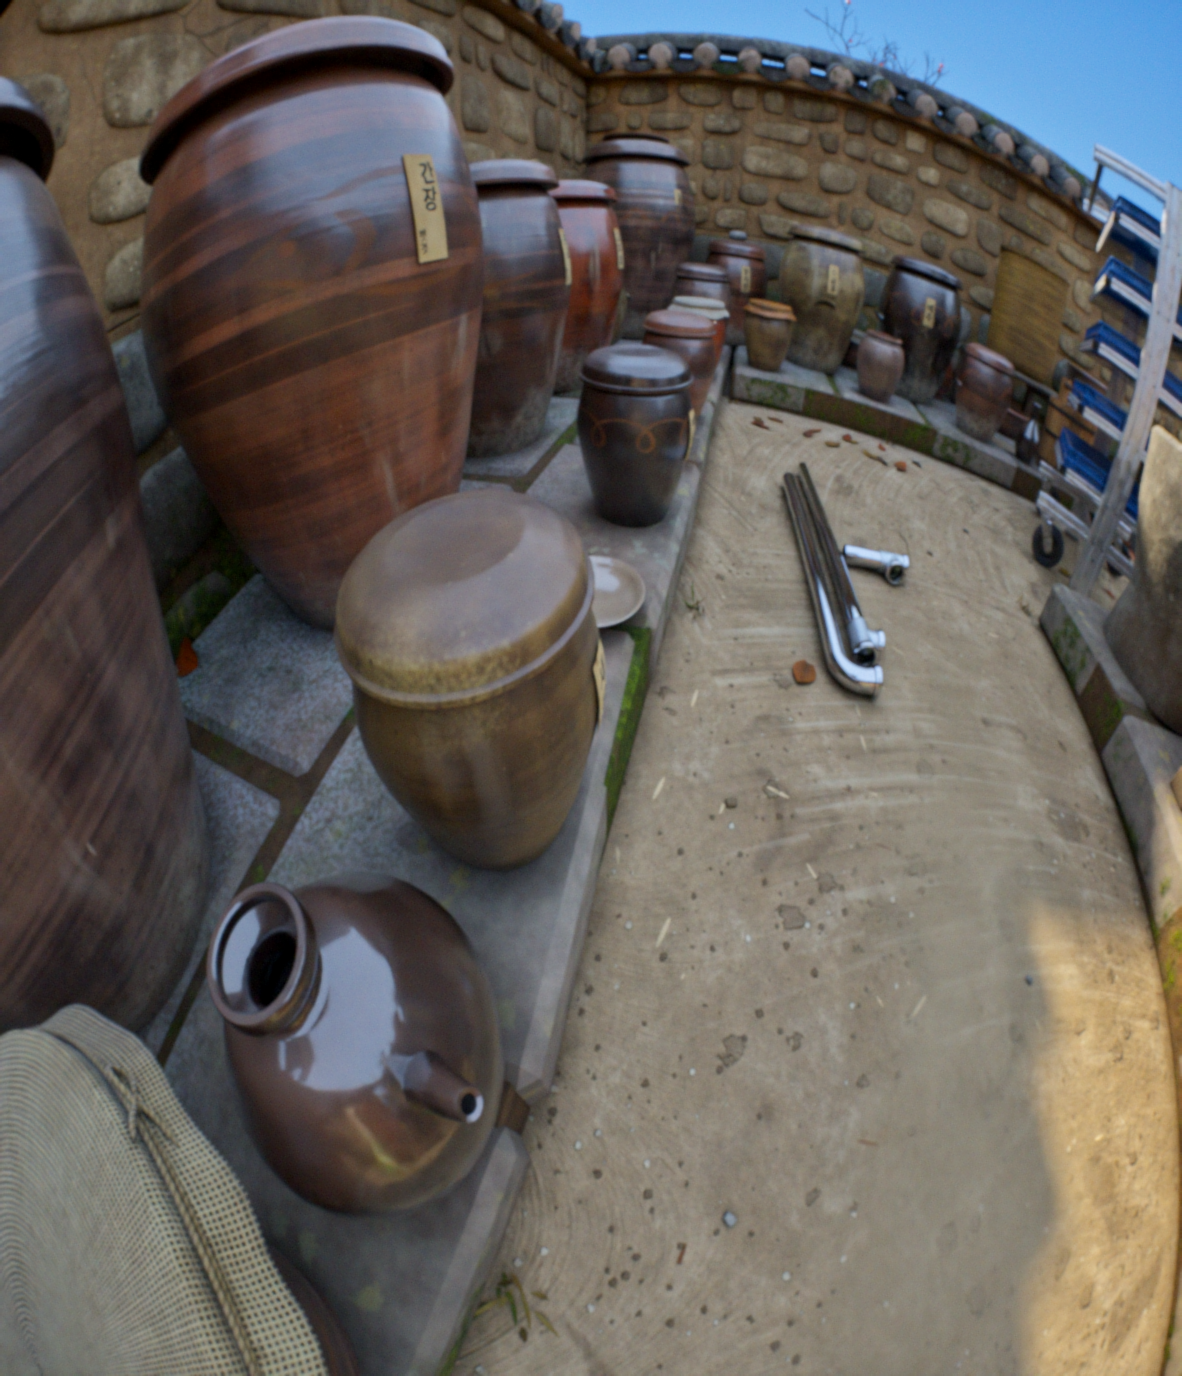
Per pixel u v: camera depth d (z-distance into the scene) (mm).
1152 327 496
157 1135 105
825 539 1027
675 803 637
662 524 861
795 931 518
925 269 1410
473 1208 263
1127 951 399
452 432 608
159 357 323
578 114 1736
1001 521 1315
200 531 689
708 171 1898
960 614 926
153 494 565
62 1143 69
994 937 475
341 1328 180
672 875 572
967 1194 292
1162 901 387
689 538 1029
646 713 739
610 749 552
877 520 1193
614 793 591
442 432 582
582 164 1973
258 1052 181
